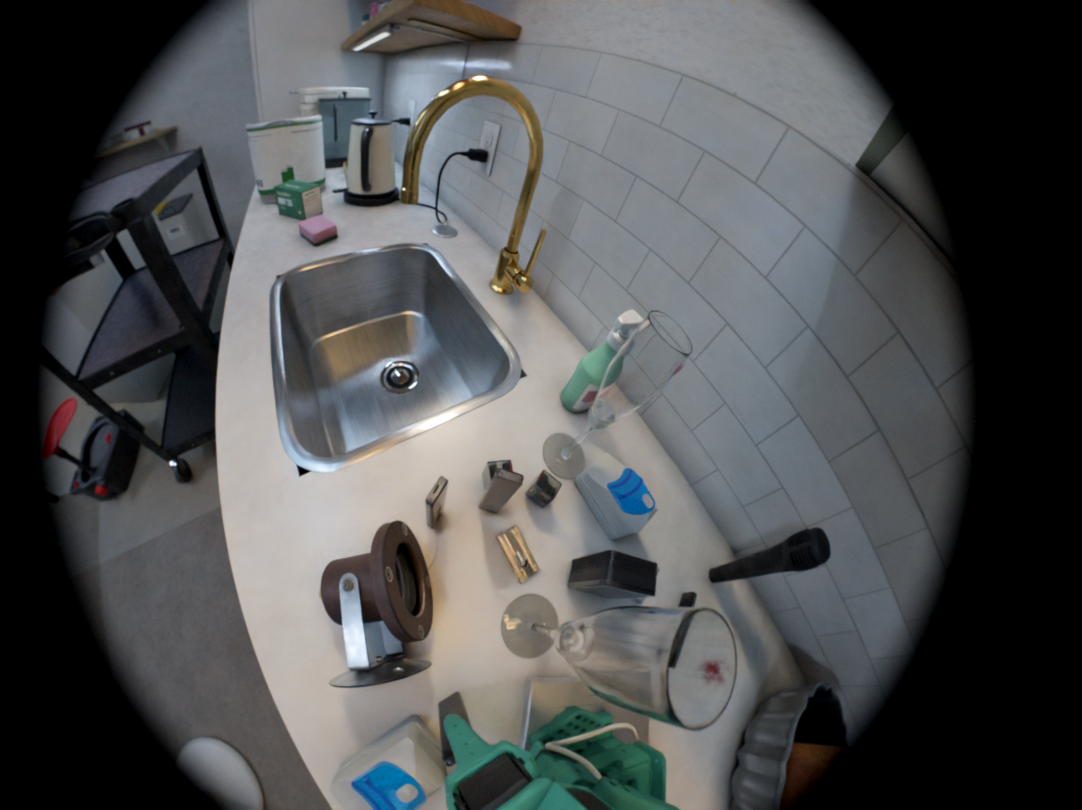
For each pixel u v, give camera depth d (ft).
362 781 0.293
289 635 0.543
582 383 1.195
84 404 1.872
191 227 3.400
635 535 1.068
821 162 0.411
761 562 0.771
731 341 0.938
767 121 0.488
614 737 0.507
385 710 0.517
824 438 0.672
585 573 0.800
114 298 1.383
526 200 1.309
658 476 1.281
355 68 2.286
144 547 1.717
